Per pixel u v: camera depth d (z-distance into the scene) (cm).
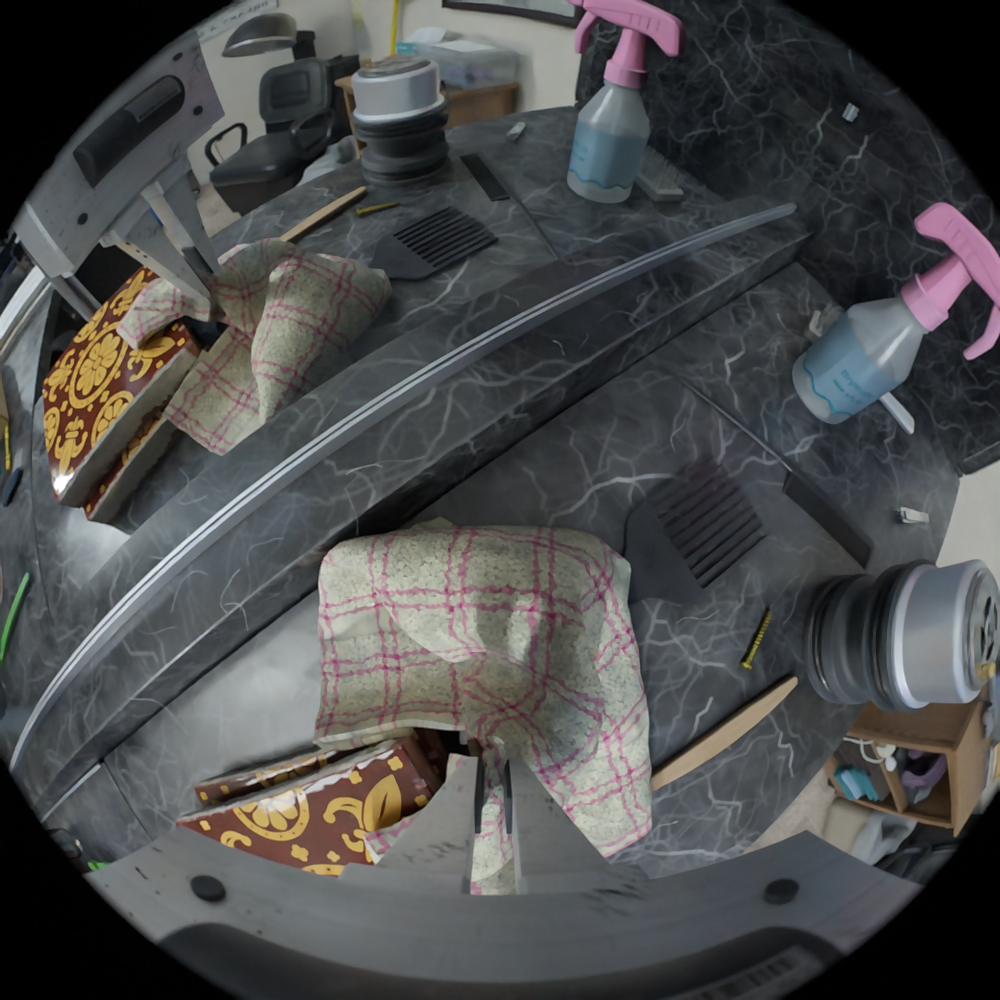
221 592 15.6
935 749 40.7
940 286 11.6
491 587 14.7
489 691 16.1
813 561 21.9
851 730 70.8
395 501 18.5
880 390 19.2
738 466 23.5
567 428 23.6
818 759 18.2
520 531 17.8
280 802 12.7
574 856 6.8
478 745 15.4
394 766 13.7
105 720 12.9
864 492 23.6
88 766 14.2
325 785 13.2
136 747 16.3
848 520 22.6
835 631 18.4
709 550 21.9
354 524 17.4
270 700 18.5
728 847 16.7
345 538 18.0
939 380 23.1
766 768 18.2
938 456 25.4
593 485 22.7
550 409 22.3
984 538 46.2
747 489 23.1
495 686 16.4
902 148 11.6
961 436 23.0
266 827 12.3
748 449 23.9
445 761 16.9
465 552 15.7
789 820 91.9
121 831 13.4
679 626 20.6
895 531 22.9
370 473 17.5
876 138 13.3
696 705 19.4
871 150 14.9
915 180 13.0
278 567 16.2
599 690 13.8
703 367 25.5
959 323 17.8
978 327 15.8
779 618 20.9
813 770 18.0
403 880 5.5
